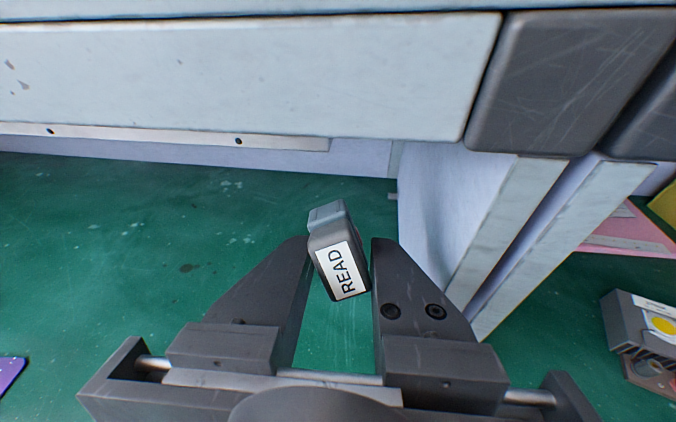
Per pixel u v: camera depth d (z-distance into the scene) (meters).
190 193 0.518
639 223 0.400
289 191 0.510
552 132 0.082
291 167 0.555
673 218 0.405
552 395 0.078
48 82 0.105
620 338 0.276
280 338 0.090
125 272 0.386
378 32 0.075
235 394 0.075
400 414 0.063
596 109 0.075
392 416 0.061
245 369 0.081
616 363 0.276
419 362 0.077
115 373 0.084
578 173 0.100
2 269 0.399
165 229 0.448
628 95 0.072
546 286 0.343
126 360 0.088
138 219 0.469
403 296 0.109
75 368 0.293
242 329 0.089
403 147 0.466
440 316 0.100
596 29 0.064
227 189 0.523
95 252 0.416
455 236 0.153
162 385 0.078
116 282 0.374
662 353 0.256
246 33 0.081
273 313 0.103
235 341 0.084
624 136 0.081
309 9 0.073
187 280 0.372
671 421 0.241
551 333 0.300
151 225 0.456
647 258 0.368
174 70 0.093
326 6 0.072
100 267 0.394
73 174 0.586
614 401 0.253
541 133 0.082
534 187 0.100
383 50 0.078
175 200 0.504
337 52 0.080
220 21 0.081
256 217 0.461
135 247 0.421
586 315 0.314
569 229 0.111
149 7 0.080
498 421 0.068
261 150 0.538
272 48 0.082
